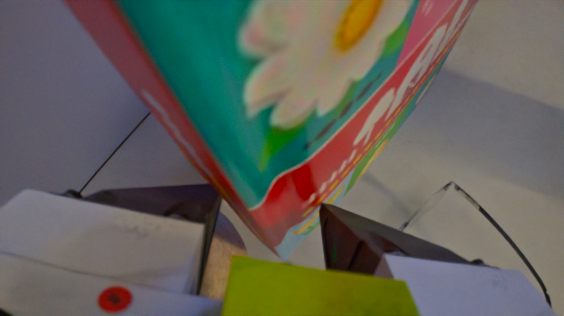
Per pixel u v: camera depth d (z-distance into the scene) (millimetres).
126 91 277
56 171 252
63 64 212
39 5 175
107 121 276
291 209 113
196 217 80
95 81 243
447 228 251
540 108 292
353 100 73
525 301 66
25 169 224
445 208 258
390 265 71
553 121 285
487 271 75
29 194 65
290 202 104
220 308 50
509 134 282
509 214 252
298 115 56
